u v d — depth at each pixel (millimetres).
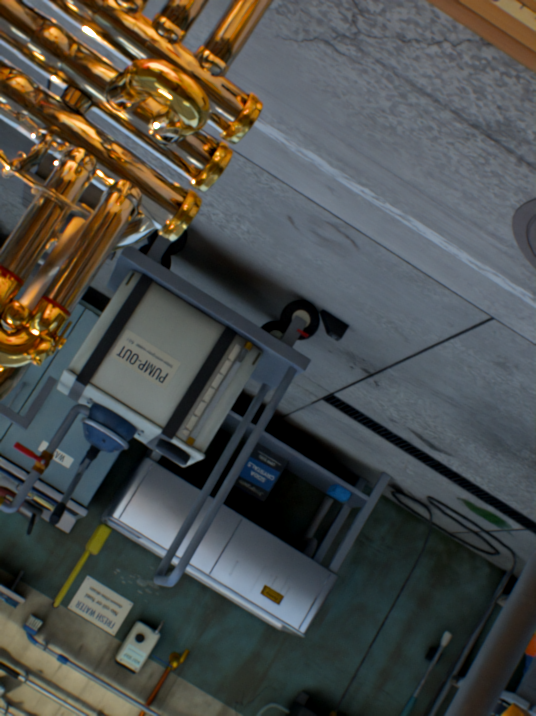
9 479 6237
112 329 4489
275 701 6714
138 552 6691
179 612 6688
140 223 515
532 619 2193
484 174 3041
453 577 6947
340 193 3605
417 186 3296
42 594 6587
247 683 6701
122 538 6687
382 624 6683
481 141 2907
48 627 6573
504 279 3517
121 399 4473
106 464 6120
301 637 6775
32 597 6578
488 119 2804
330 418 6038
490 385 4375
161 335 4522
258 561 6253
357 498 6482
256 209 4082
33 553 6605
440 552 6952
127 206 502
